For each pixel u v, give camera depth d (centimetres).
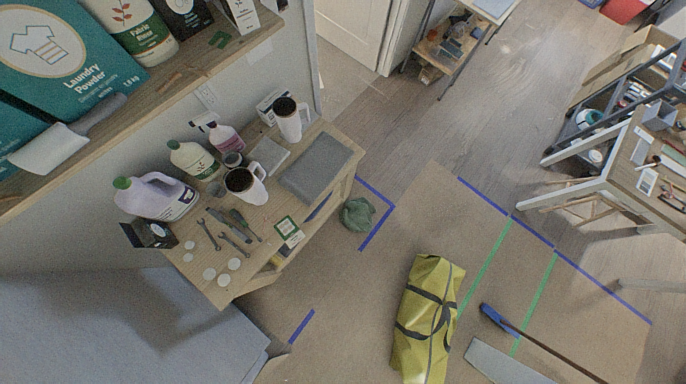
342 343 153.5
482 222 189.5
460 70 194.1
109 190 76.7
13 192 43.4
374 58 212.9
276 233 94.5
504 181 203.5
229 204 96.3
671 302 183.7
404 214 185.3
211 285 86.4
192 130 87.5
